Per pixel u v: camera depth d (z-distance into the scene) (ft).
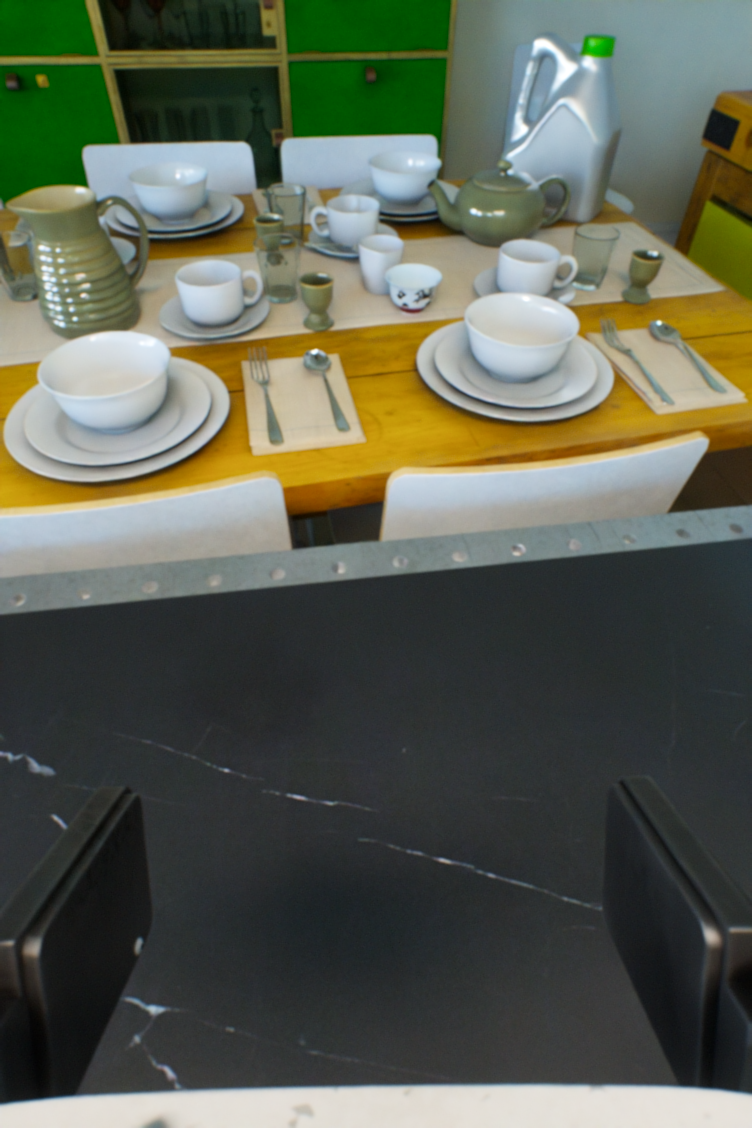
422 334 3.091
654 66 7.903
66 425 2.472
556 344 2.477
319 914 1.167
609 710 1.464
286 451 2.447
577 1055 1.032
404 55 6.279
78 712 1.442
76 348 2.450
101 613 1.635
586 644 1.590
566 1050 1.036
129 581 1.723
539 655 1.565
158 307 3.243
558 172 3.986
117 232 3.919
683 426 2.600
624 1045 1.042
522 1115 0.186
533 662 1.551
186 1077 1.007
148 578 1.731
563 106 3.758
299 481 2.344
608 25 7.512
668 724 1.441
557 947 1.136
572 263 3.175
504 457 2.466
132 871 0.383
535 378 2.751
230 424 2.564
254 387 2.702
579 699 1.482
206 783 1.334
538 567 1.765
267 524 2.121
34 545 1.949
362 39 6.128
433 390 2.753
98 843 0.344
